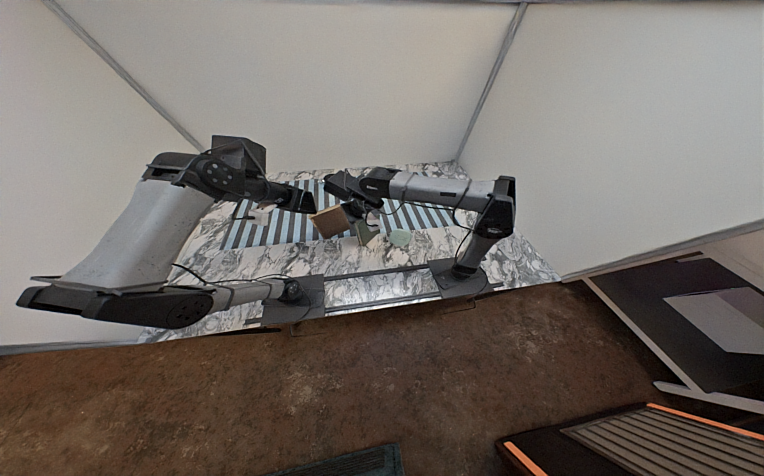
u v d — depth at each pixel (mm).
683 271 1324
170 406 984
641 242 474
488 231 341
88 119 530
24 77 435
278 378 1067
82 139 510
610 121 485
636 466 644
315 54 664
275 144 943
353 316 1291
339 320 1273
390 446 868
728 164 345
